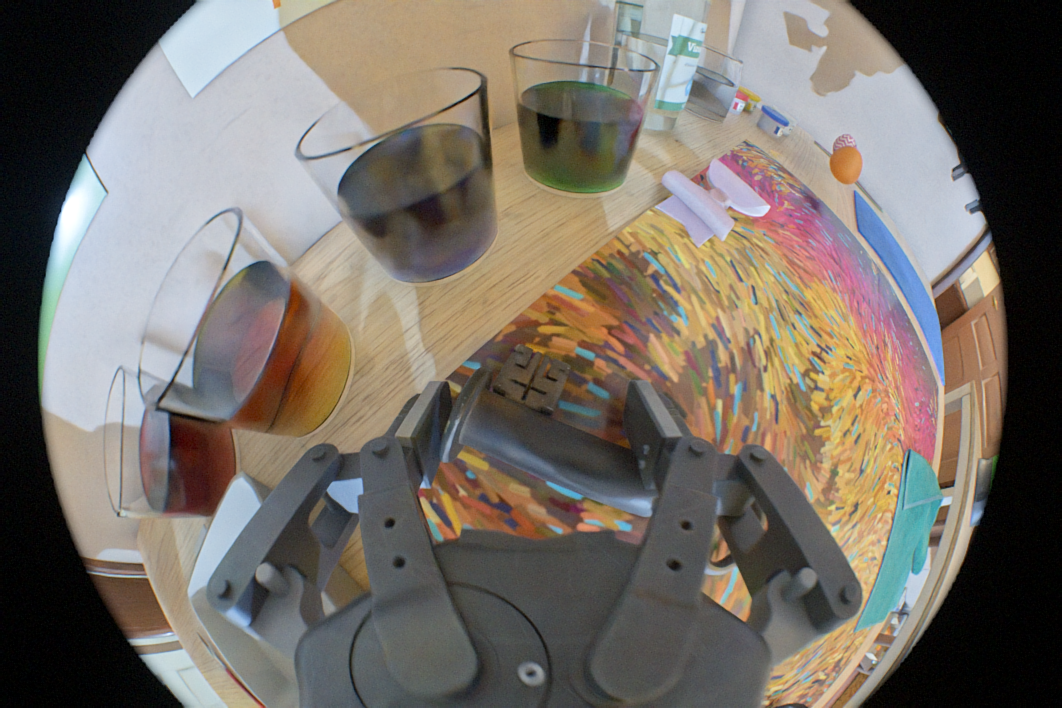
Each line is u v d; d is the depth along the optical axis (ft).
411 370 0.437
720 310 0.446
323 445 0.235
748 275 0.471
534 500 0.364
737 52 0.842
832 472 0.327
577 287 0.468
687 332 0.435
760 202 0.451
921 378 0.343
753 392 0.395
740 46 0.780
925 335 0.386
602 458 0.303
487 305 0.469
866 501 0.284
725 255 0.488
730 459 0.225
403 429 0.270
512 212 0.539
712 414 0.389
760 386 0.397
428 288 0.486
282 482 0.184
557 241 0.509
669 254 0.488
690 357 0.421
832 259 0.494
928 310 0.420
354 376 0.438
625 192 0.555
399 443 0.245
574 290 0.467
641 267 0.479
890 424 0.328
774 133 0.722
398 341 0.455
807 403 0.378
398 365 0.441
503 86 0.572
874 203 0.665
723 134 0.693
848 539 0.266
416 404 0.311
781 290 0.459
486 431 0.308
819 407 0.373
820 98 0.627
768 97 0.968
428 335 0.456
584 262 0.485
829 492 0.315
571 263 0.491
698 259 0.484
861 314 0.434
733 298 0.454
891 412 0.337
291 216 0.470
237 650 0.172
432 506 0.365
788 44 0.476
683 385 0.406
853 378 0.382
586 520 0.352
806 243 0.509
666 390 0.406
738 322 0.438
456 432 0.290
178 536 0.303
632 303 0.455
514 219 0.532
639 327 0.441
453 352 0.444
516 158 0.608
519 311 0.463
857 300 0.449
